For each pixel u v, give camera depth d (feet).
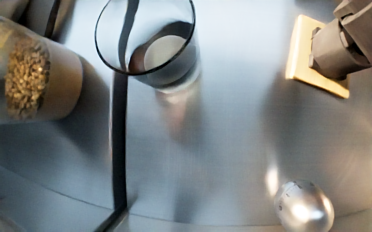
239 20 0.608
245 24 0.605
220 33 0.618
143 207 0.657
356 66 0.360
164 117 0.645
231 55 0.613
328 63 0.454
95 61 0.686
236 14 0.610
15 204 0.501
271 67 0.594
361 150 0.535
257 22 0.599
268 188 0.593
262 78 0.598
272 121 0.594
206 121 0.625
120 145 0.757
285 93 0.587
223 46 0.617
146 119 0.654
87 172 0.692
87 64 0.692
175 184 0.639
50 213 0.538
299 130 0.579
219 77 0.619
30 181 0.757
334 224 0.504
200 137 0.627
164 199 0.645
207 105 0.624
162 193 0.646
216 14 0.620
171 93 0.641
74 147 0.701
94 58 0.687
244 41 0.606
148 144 0.653
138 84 0.659
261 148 0.598
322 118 0.566
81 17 0.703
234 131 0.612
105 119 0.678
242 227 0.601
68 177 0.709
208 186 0.623
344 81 0.521
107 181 0.678
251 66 0.604
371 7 0.174
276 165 0.590
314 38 0.500
